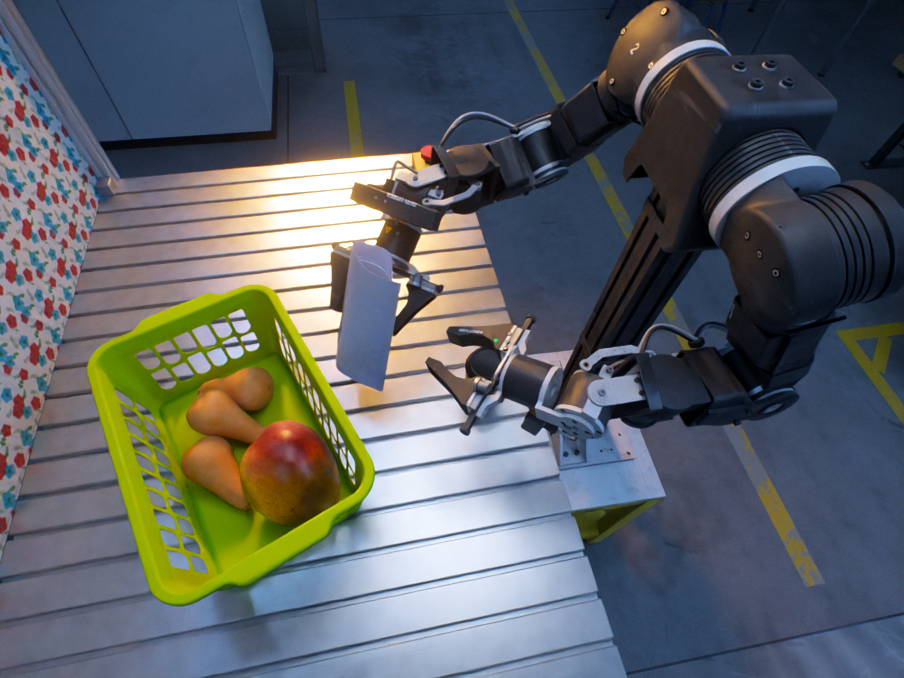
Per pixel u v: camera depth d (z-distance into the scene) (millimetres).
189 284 919
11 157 781
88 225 976
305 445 623
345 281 733
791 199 390
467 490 726
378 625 627
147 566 523
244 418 721
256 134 2316
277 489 602
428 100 2581
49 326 816
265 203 1047
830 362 1762
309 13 2444
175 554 664
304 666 600
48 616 629
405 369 835
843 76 2877
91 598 632
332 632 621
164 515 691
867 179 2351
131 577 647
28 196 808
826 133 2550
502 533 695
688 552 1388
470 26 3044
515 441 771
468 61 2813
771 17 2532
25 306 766
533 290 1895
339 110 2501
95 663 594
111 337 863
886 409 1665
